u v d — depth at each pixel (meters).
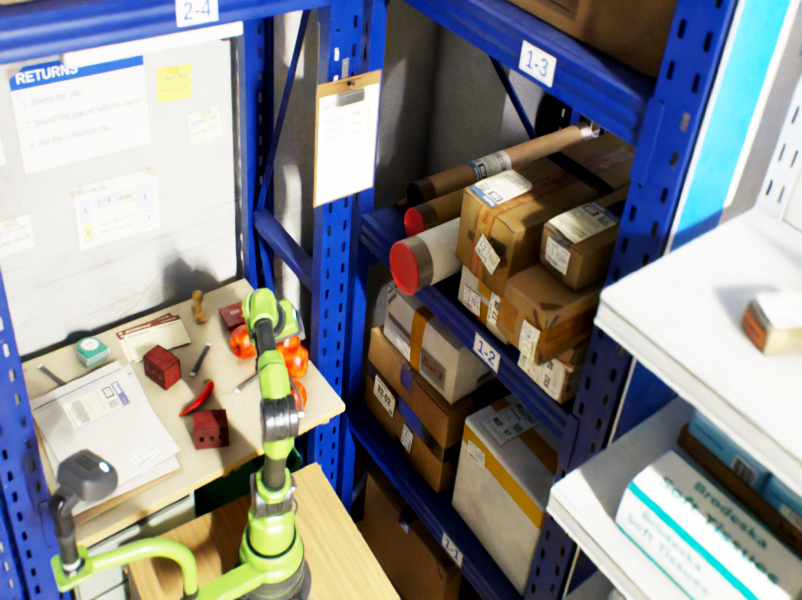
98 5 1.229
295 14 2.014
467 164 1.985
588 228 1.369
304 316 2.535
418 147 2.521
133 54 1.299
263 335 1.388
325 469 2.162
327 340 1.926
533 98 2.276
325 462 2.147
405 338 1.961
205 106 1.967
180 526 1.803
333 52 1.552
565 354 1.436
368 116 1.655
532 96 2.269
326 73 1.574
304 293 2.488
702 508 1.086
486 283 1.532
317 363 1.945
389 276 2.716
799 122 1.119
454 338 1.836
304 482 1.931
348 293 2.035
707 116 1.082
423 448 2.000
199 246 2.147
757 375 0.913
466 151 2.392
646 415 1.441
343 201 1.750
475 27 1.410
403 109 2.404
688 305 1.000
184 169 2.009
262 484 1.470
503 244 1.459
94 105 1.784
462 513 1.952
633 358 1.301
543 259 1.396
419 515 2.026
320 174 1.642
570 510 1.160
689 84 1.090
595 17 1.273
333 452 2.150
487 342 1.611
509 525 1.789
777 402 0.883
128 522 1.585
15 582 1.640
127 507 1.595
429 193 1.891
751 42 1.063
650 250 1.215
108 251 1.975
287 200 2.272
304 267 1.937
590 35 1.290
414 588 2.263
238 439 1.755
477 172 1.977
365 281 2.011
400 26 2.251
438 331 1.853
